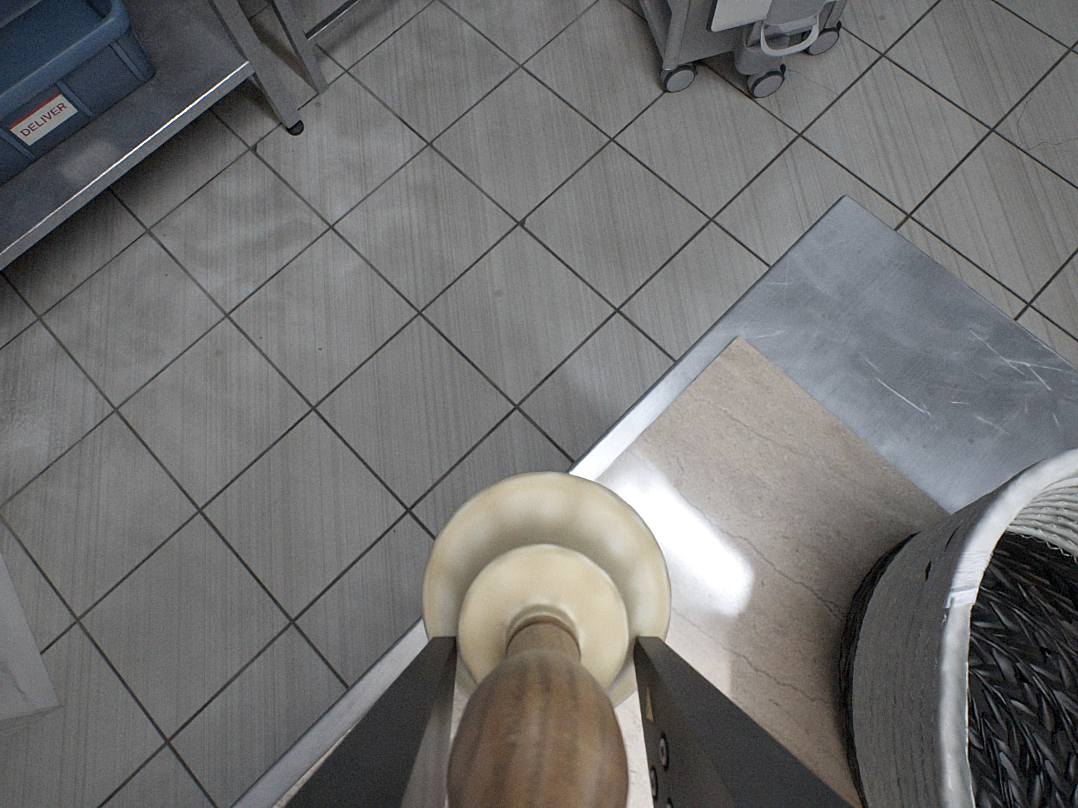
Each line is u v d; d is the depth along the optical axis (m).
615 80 1.601
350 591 1.308
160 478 1.387
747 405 0.447
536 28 1.653
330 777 0.115
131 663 1.291
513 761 0.079
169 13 1.410
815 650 0.405
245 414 1.416
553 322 1.442
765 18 1.294
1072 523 0.332
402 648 0.418
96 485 1.389
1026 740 0.383
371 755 0.123
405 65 1.640
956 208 1.471
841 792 0.384
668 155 1.539
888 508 0.425
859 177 1.504
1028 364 0.449
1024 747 0.383
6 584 1.326
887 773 0.296
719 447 0.441
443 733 0.167
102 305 1.501
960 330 0.458
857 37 1.606
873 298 0.467
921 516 0.423
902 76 1.569
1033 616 0.402
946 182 1.489
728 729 0.135
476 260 1.492
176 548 1.346
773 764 0.121
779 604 0.413
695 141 1.546
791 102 1.563
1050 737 0.383
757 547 0.423
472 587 0.176
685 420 0.447
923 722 0.257
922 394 0.447
